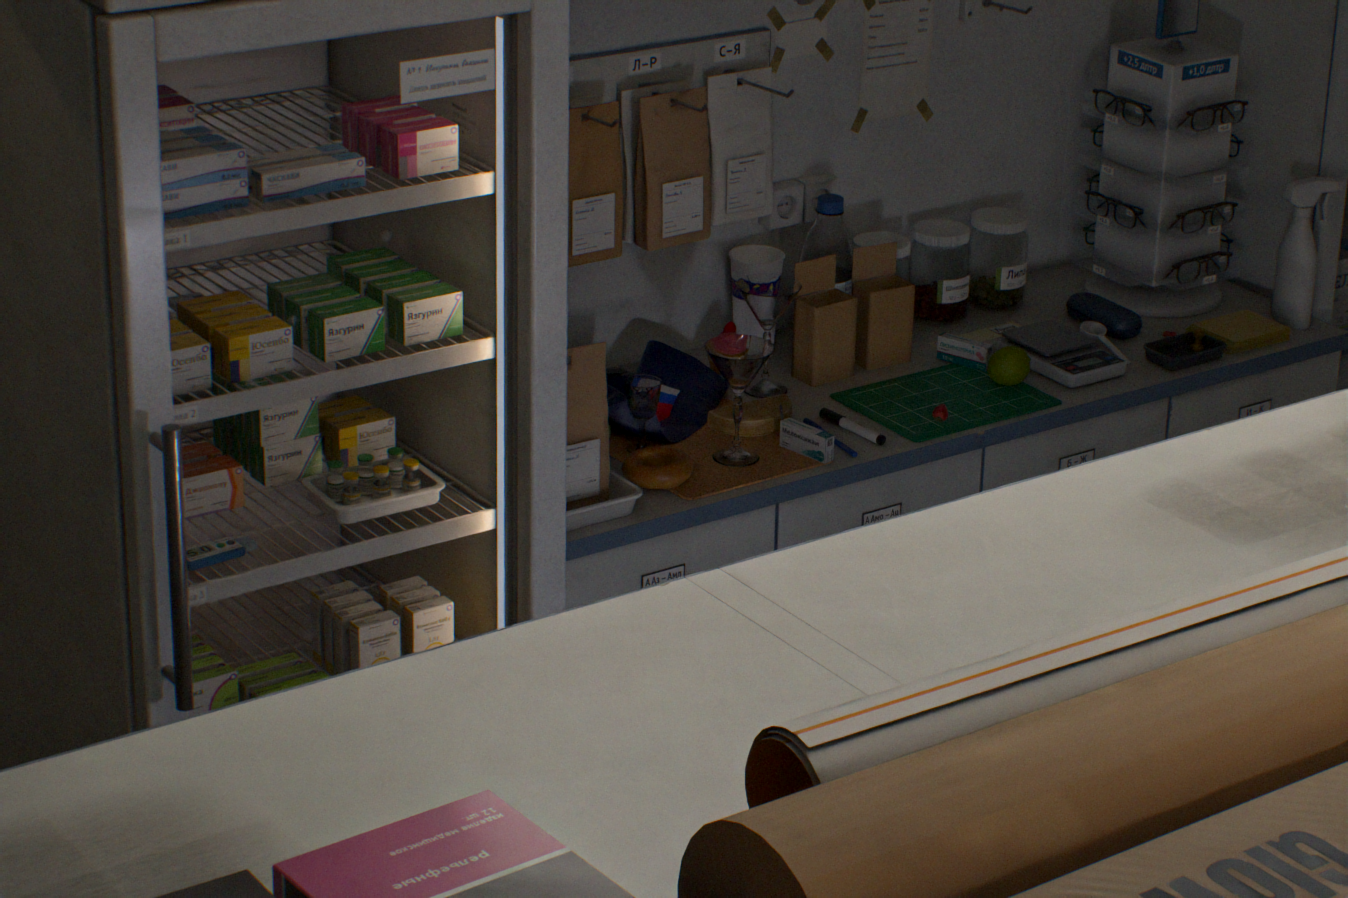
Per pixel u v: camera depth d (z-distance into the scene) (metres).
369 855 0.809
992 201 5.000
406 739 0.994
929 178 4.891
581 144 4.299
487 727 1.004
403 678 1.035
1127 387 4.616
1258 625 1.012
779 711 1.024
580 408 4.030
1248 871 0.809
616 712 1.018
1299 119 4.914
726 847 0.815
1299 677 0.907
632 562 4.098
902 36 4.747
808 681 1.046
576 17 4.341
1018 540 1.165
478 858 0.810
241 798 0.953
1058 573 1.139
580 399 4.030
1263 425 1.289
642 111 4.355
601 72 4.383
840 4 4.645
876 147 4.795
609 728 1.007
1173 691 0.888
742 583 1.118
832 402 4.504
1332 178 4.906
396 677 1.035
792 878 0.790
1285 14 4.889
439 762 0.980
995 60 4.893
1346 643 0.926
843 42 4.676
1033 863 0.827
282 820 0.941
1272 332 4.818
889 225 4.871
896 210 4.869
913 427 4.417
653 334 4.637
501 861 0.809
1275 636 0.929
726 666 1.054
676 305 4.646
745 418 4.348
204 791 0.956
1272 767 0.883
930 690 0.943
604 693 1.031
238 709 1.008
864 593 1.114
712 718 1.017
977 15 4.812
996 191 4.998
